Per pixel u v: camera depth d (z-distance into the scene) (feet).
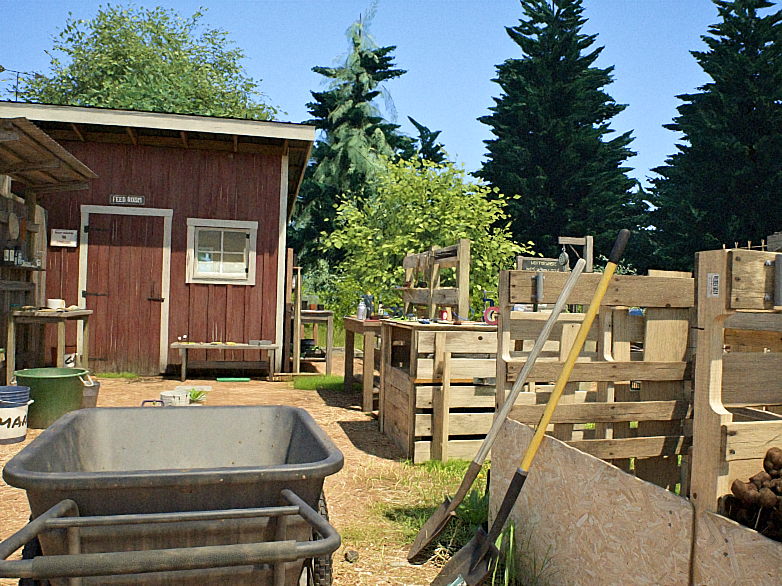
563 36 73.025
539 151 70.578
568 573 6.305
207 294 25.222
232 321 25.462
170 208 24.867
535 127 74.061
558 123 65.314
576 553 6.176
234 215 25.425
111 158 24.258
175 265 24.917
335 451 5.196
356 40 78.652
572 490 6.320
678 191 62.967
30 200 20.375
